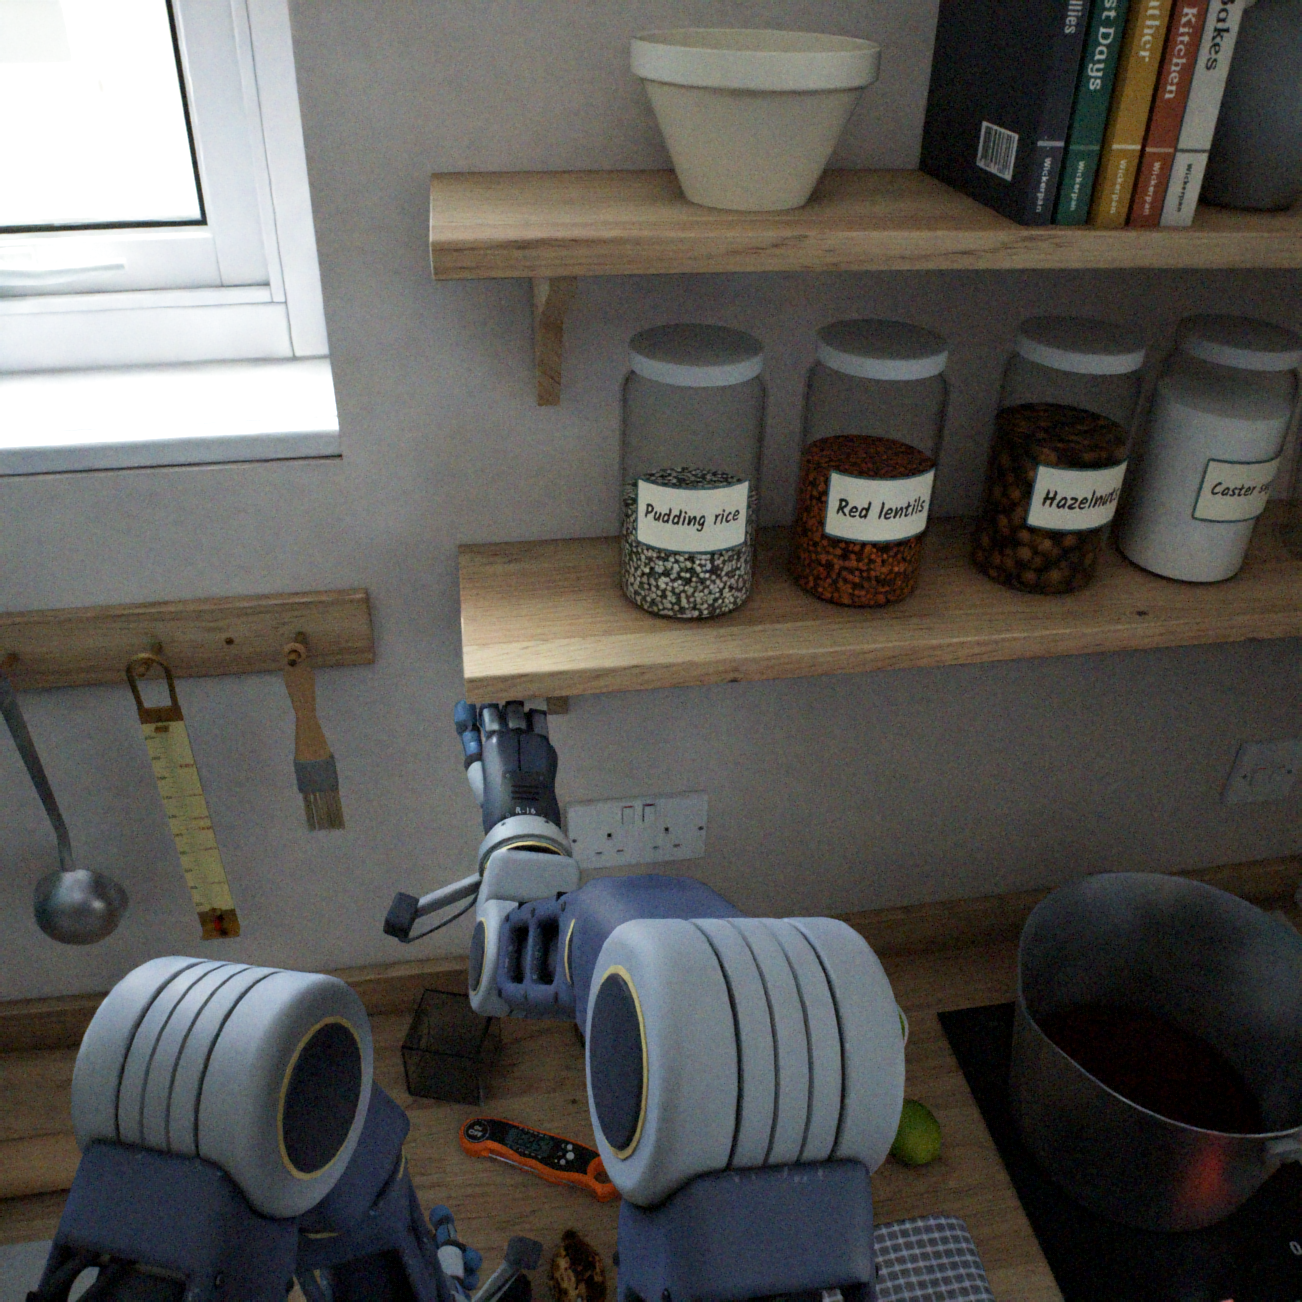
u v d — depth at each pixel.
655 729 1.118
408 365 0.883
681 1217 0.367
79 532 0.908
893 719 1.163
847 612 0.892
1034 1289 1.002
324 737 0.986
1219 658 1.197
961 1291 0.932
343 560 0.963
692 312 0.899
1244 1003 1.149
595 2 0.767
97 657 0.952
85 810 1.055
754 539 0.865
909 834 1.258
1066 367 0.824
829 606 0.899
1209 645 1.184
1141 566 0.968
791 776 1.181
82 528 0.907
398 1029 1.226
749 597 0.908
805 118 0.675
